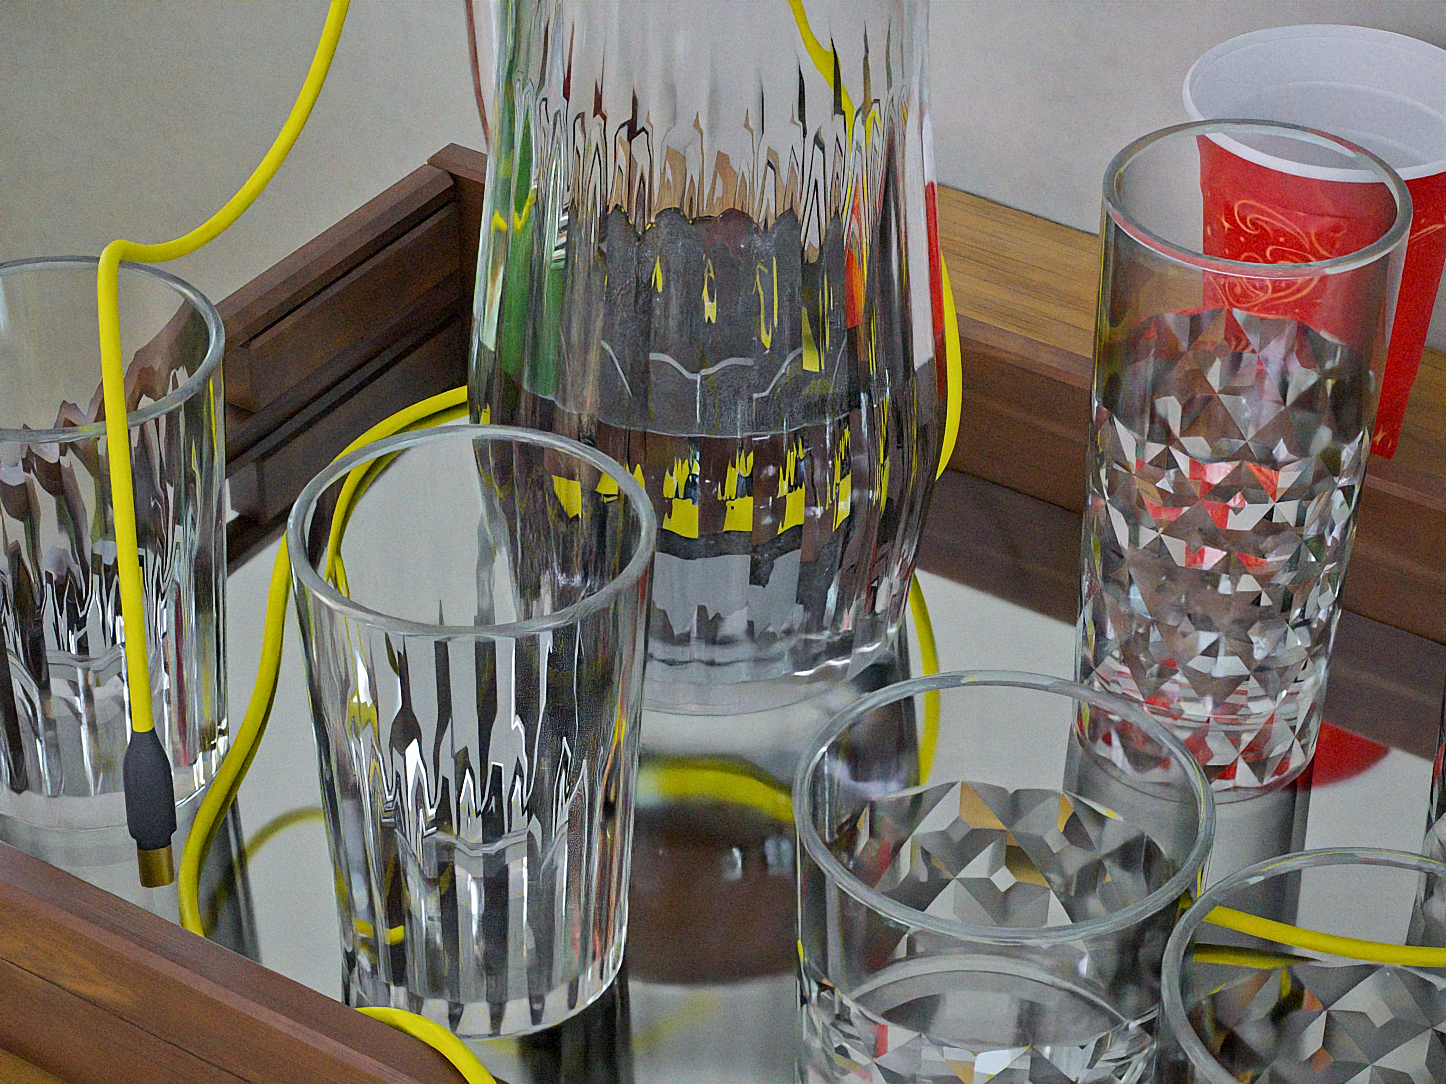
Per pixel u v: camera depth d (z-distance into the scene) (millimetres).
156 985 712
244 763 822
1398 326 903
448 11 1164
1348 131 934
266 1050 702
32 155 1320
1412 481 857
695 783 819
